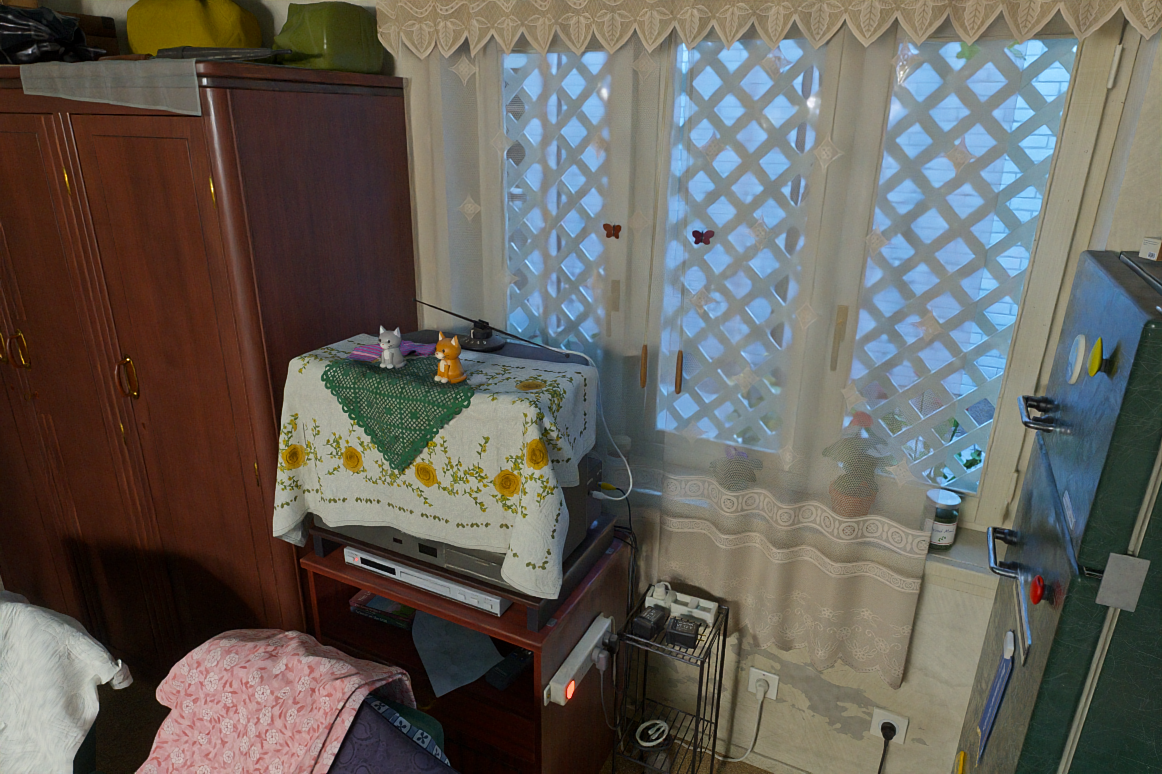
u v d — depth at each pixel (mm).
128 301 1774
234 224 1546
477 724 1644
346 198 1813
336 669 1258
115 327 1835
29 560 2464
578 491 1588
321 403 1547
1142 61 1356
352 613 1864
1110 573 963
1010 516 1766
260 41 2015
